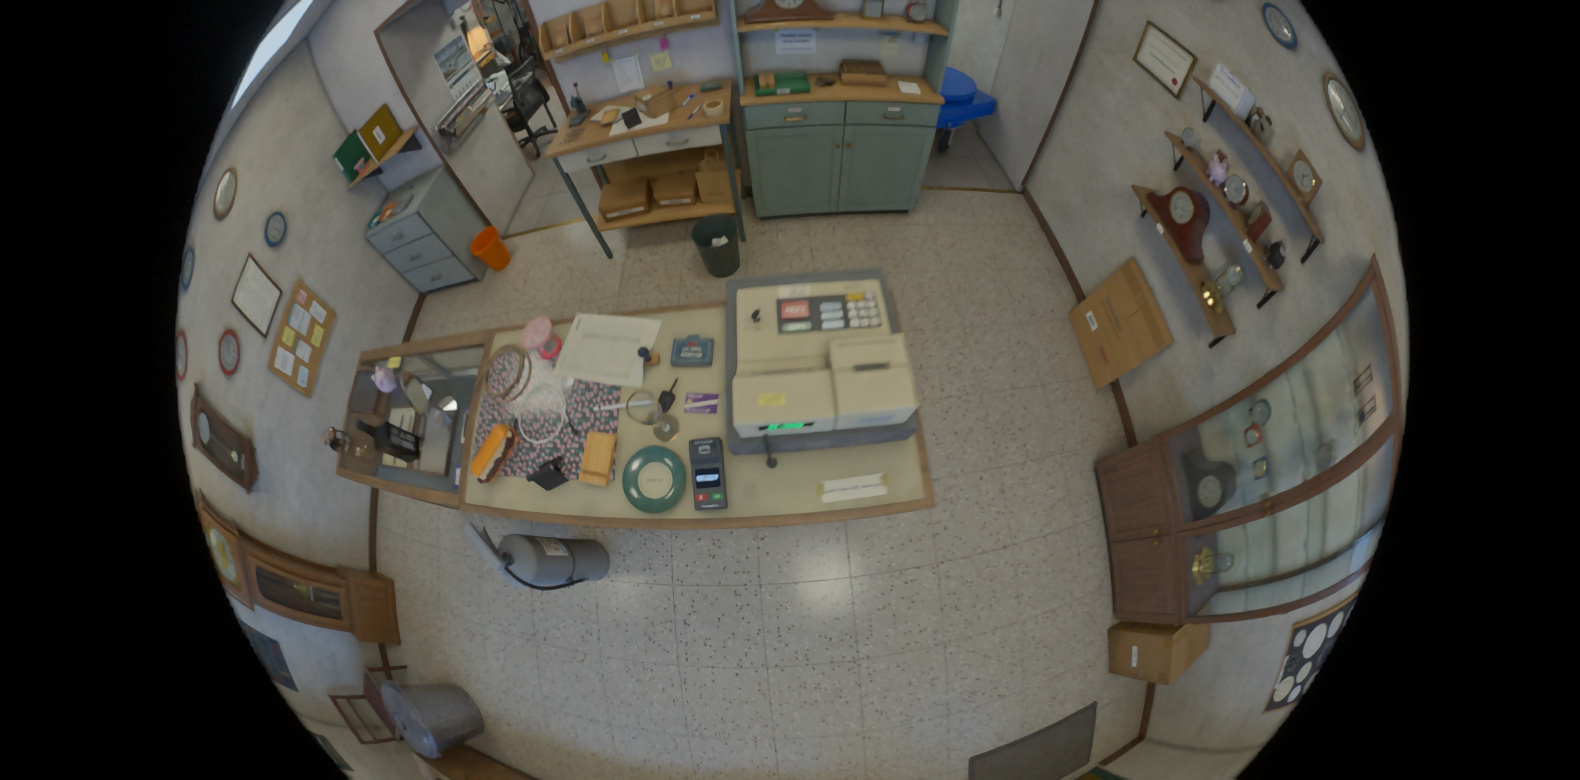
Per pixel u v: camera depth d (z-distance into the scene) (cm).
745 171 242.7
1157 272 144.1
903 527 163.7
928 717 119.5
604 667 132.4
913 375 197.5
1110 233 176.5
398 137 142.1
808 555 159.8
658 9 136.3
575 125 168.3
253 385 54.2
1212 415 88.2
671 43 157.2
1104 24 120.3
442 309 230.0
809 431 80.4
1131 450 135.8
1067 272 224.0
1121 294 168.2
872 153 201.1
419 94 135.3
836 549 160.6
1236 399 76.0
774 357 86.4
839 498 85.4
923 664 133.2
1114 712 97.5
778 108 172.3
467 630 130.8
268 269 66.4
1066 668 120.7
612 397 97.4
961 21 273.5
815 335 88.6
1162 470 113.7
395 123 134.6
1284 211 54.0
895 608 146.9
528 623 138.9
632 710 122.4
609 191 212.9
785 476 88.1
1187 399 127.7
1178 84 91.1
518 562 101.8
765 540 163.3
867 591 151.2
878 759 110.0
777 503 85.3
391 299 197.1
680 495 84.8
